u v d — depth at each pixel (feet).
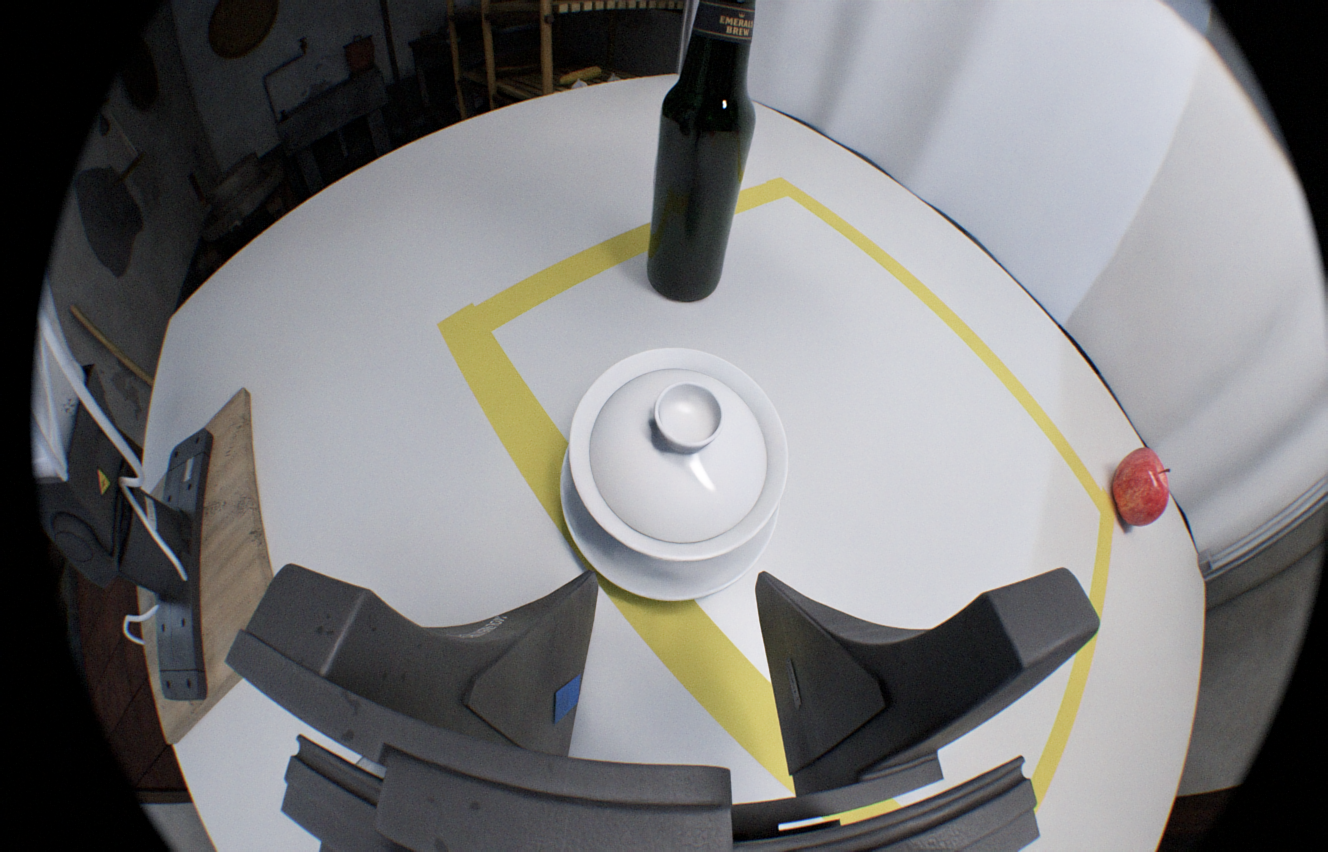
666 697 0.532
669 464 0.485
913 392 0.917
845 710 0.202
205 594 0.352
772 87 1.857
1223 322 0.505
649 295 0.948
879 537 0.710
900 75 1.340
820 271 1.104
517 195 1.130
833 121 1.747
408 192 1.122
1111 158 0.745
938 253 1.342
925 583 0.669
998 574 0.689
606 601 0.598
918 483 0.784
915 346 1.009
